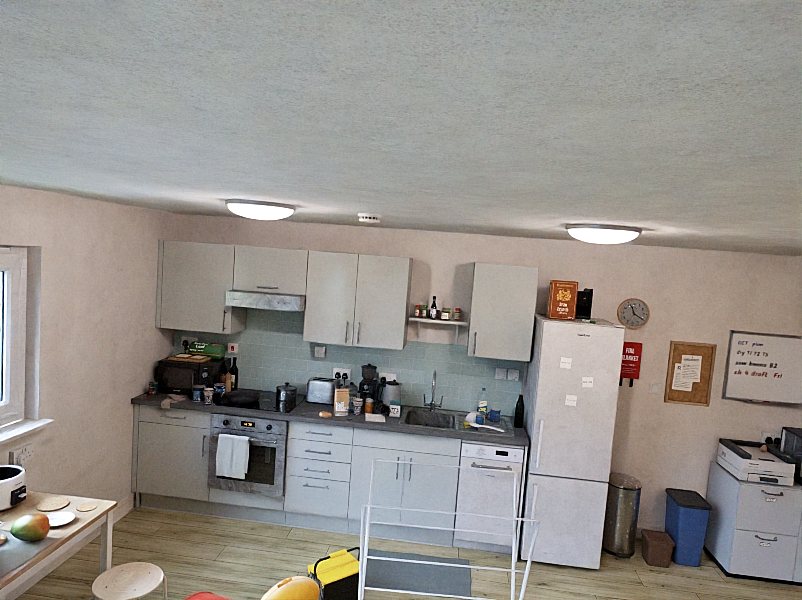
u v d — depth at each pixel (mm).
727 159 1014
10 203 2922
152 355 4434
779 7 443
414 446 3995
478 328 4139
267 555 3800
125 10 544
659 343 4309
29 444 3165
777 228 2205
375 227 4488
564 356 3770
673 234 2923
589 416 3781
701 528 4022
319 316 4271
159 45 635
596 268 4321
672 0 445
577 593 3622
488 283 4106
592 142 958
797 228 2148
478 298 4123
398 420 4128
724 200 1539
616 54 563
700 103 701
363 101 806
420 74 669
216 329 4374
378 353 4559
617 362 3733
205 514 4289
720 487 4126
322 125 980
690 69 589
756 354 4223
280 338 4645
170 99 877
